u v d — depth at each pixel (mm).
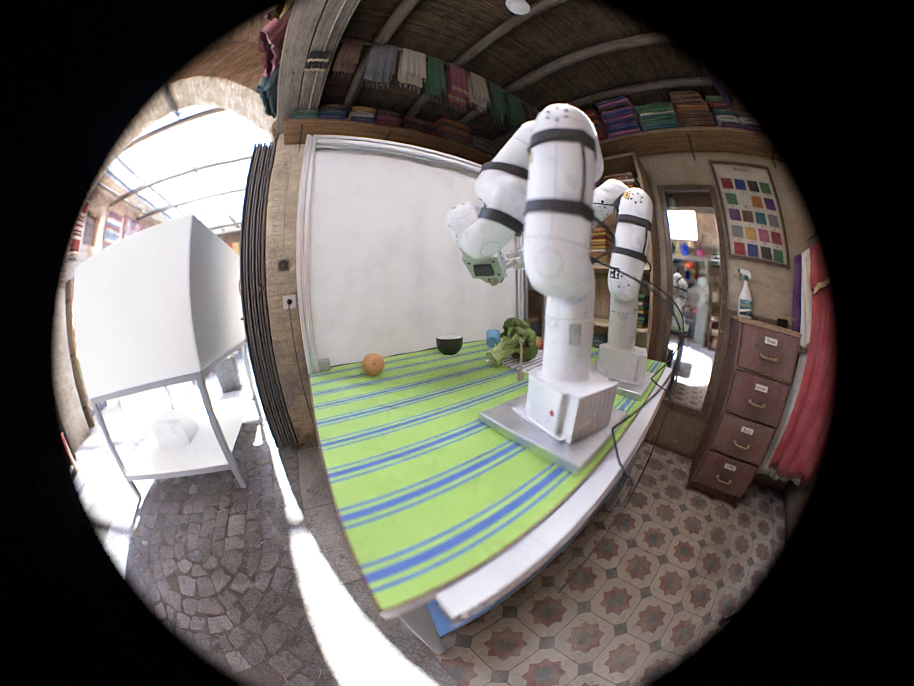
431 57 583
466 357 853
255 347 1269
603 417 322
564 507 215
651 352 1109
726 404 606
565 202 193
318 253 697
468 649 342
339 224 707
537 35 334
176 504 614
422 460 322
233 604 287
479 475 286
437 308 992
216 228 4498
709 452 659
